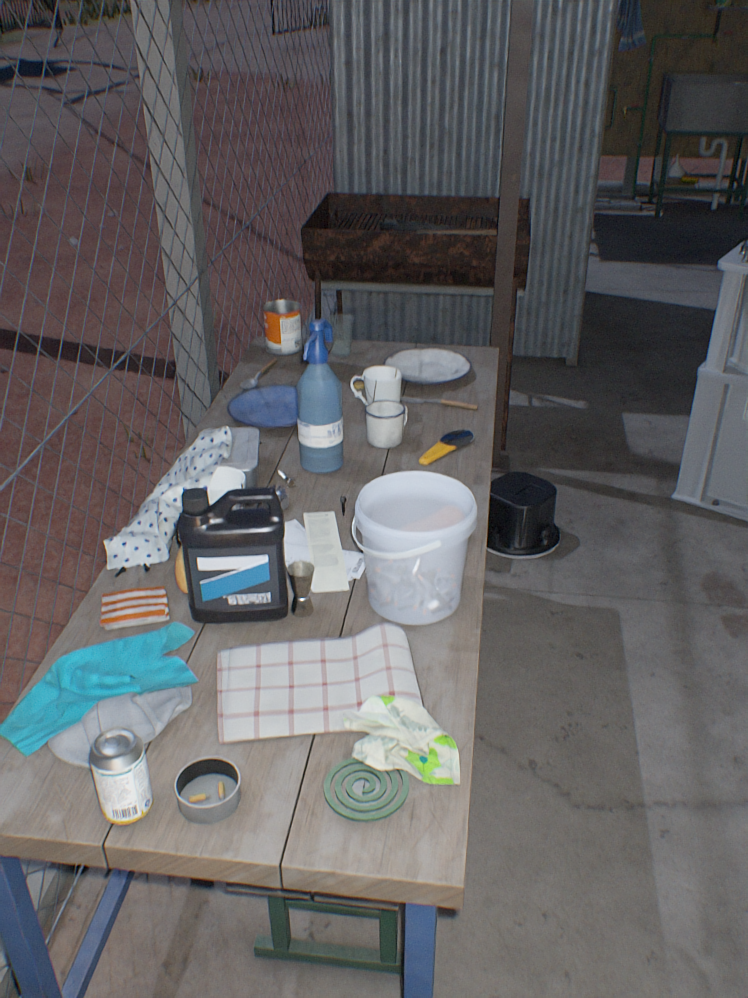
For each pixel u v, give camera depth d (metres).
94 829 1.193
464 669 1.446
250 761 1.289
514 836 2.088
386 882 1.135
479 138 3.853
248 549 1.460
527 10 2.712
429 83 3.768
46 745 1.316
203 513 1.445
